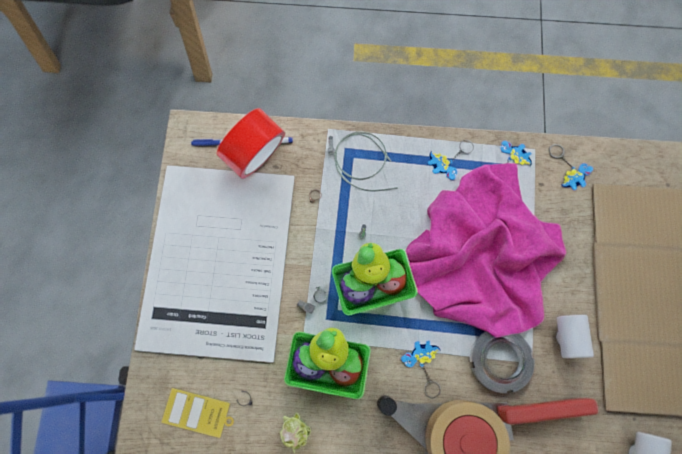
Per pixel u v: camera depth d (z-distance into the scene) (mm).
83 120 1861
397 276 763
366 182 859
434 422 724
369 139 877
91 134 1848
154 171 1816
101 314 1693
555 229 833
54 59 1871
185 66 1917
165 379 781
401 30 1960
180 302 804
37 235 1757
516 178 857
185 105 1878
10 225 1765
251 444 760
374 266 723
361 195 853
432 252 795
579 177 861
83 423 1335
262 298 806
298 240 835
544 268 817
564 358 793
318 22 1966
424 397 777
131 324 1686
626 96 1899
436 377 784
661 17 1981
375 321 803
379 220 843
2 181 1803
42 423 1606
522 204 831
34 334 1676
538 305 790
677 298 809
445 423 718
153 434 762
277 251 824
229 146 773
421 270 804
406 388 780
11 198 1788
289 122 886
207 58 1828
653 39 1958
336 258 827
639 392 774
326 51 1936
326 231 838
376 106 1882
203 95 1888
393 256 789
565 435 766
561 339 765
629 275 817
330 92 1895
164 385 779
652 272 819
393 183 858
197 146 874
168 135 878
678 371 782
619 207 844
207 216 838
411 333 799
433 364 789
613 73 1921
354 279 760
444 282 815
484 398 778
